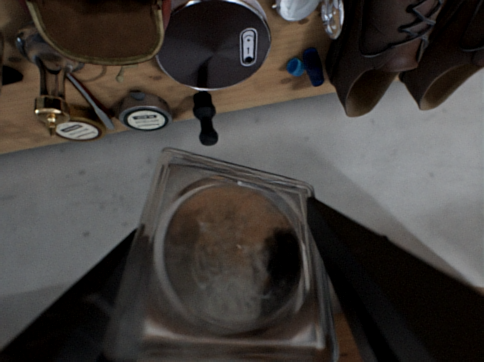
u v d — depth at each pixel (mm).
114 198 453
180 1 234
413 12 228
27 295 417
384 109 478
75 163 472
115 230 439
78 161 472
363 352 55
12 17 235
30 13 187
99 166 469
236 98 427
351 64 309
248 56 310
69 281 420
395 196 437
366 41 269
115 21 204
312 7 270
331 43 340
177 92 383
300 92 445
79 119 363
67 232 440
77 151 477
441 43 329
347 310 58
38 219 448
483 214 425
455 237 418
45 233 441
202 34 266
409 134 464
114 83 340
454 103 477
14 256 433
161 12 207
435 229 422
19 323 407
